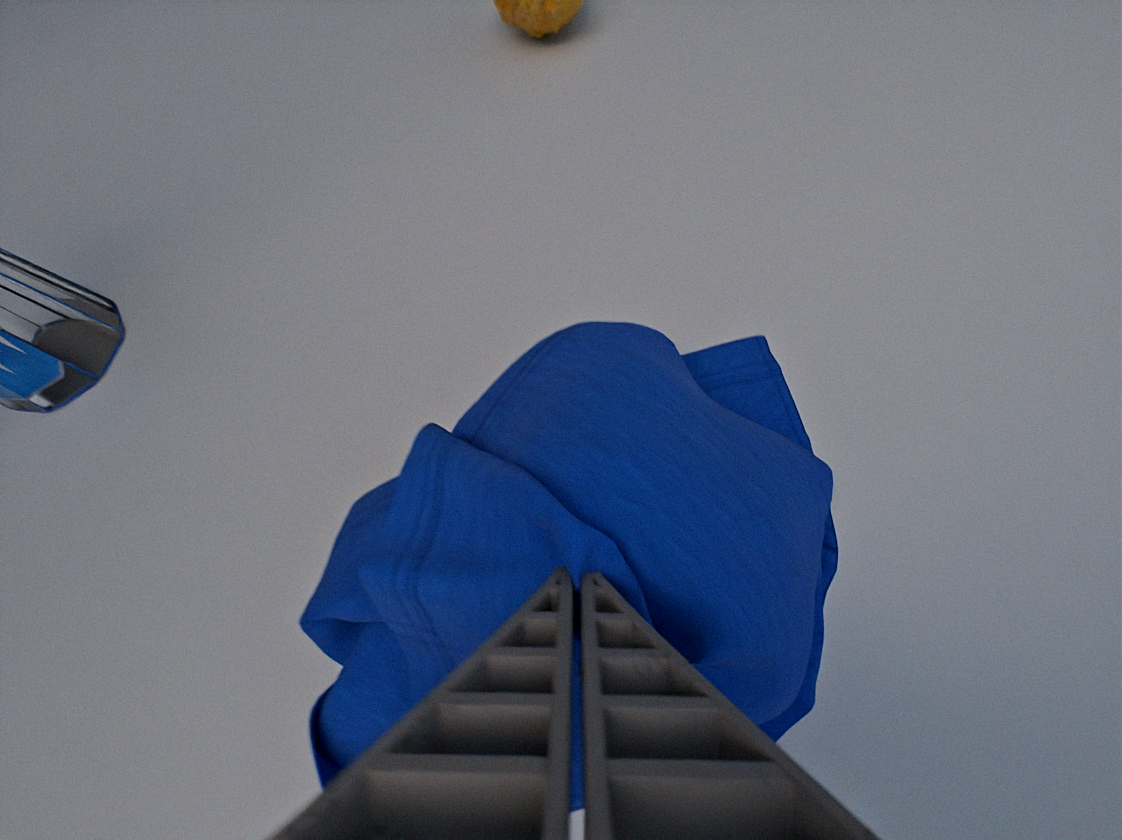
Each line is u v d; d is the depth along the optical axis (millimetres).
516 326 259
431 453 183
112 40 475
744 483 156
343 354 274
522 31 358
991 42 274
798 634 139
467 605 151
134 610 237
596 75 325
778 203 259
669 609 139
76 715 222
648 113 302
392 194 317
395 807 74
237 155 365
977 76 267
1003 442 195
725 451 163
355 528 207
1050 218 227
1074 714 160
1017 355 207
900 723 167
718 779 72
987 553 182
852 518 194
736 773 72
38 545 262
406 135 337
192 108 401
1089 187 230
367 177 328
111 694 223
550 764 74
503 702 87
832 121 273
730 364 226
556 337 215
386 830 74
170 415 280
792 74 292
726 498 150
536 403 187
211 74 416
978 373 207
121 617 237
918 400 207
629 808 73
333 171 337
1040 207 230
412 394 255
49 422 295
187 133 388
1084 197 228
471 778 73
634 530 143
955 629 175
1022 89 258
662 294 250
